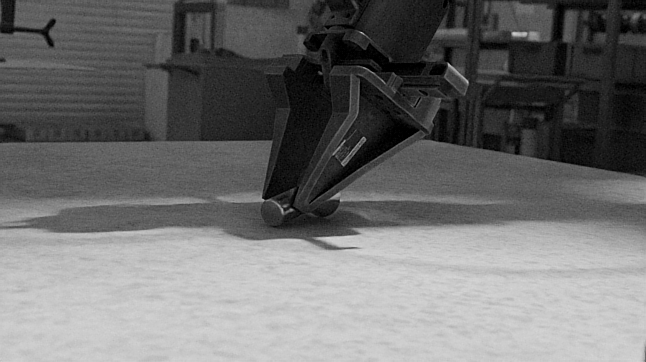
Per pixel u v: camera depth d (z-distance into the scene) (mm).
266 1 9337
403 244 487
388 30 526
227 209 561
